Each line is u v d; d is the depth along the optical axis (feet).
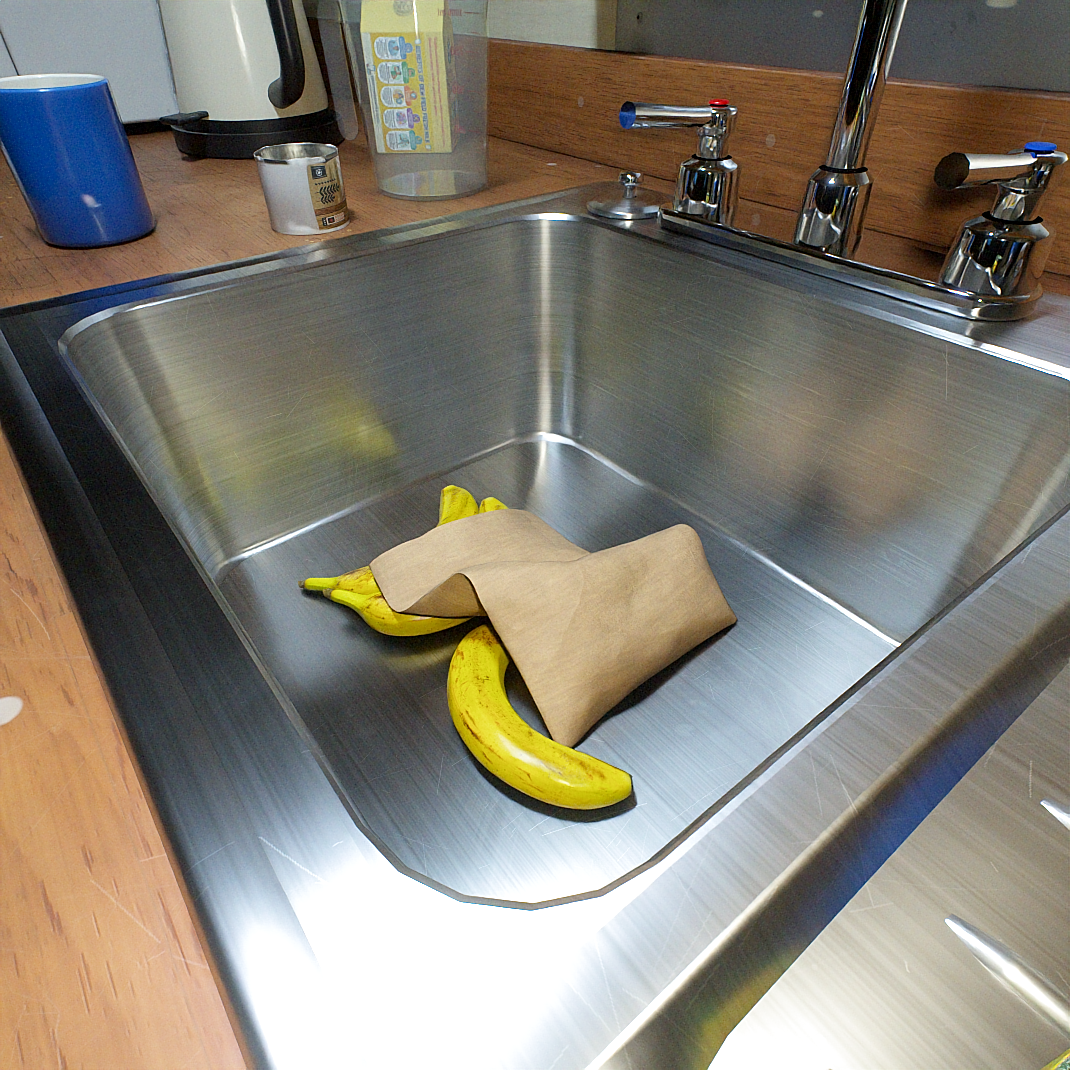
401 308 1.743
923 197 1.592
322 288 1.601
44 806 0.570
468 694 1.306
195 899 0.502
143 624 0.711
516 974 0.464
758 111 1.814
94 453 0.964
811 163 1.759
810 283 1.426
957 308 1.268
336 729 1.366
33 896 0.516
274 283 1.533
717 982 0.464
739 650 1.507
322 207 1.725
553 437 2.182
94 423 1.027
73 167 1.568
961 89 1.461
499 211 1.865
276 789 0.569
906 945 0.495
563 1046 0.433
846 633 1.542
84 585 0.752
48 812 0.566
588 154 2.328
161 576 0.769
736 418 1.653
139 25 2.575
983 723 0.623
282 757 0.592
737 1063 0.444
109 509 0.865
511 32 2.481
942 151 1.529
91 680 0.669
